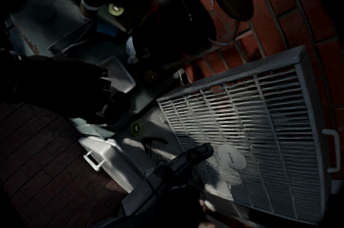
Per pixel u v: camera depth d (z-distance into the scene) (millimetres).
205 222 1880
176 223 146
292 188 408
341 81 387
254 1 420
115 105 359
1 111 950
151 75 612
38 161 1056
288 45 436
